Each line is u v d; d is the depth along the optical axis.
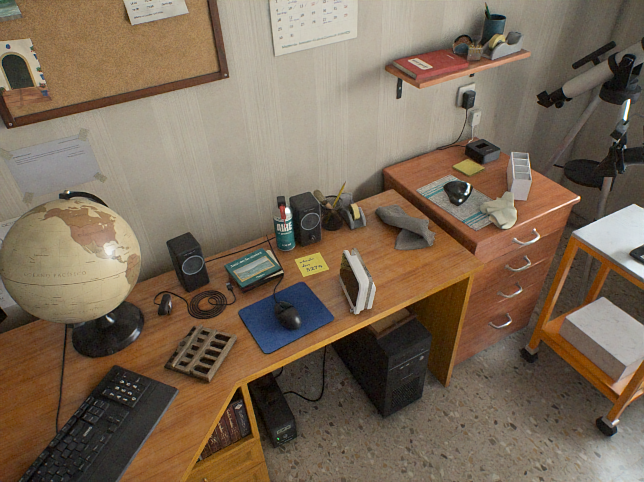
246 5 1.370
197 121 1.491
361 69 1.680
